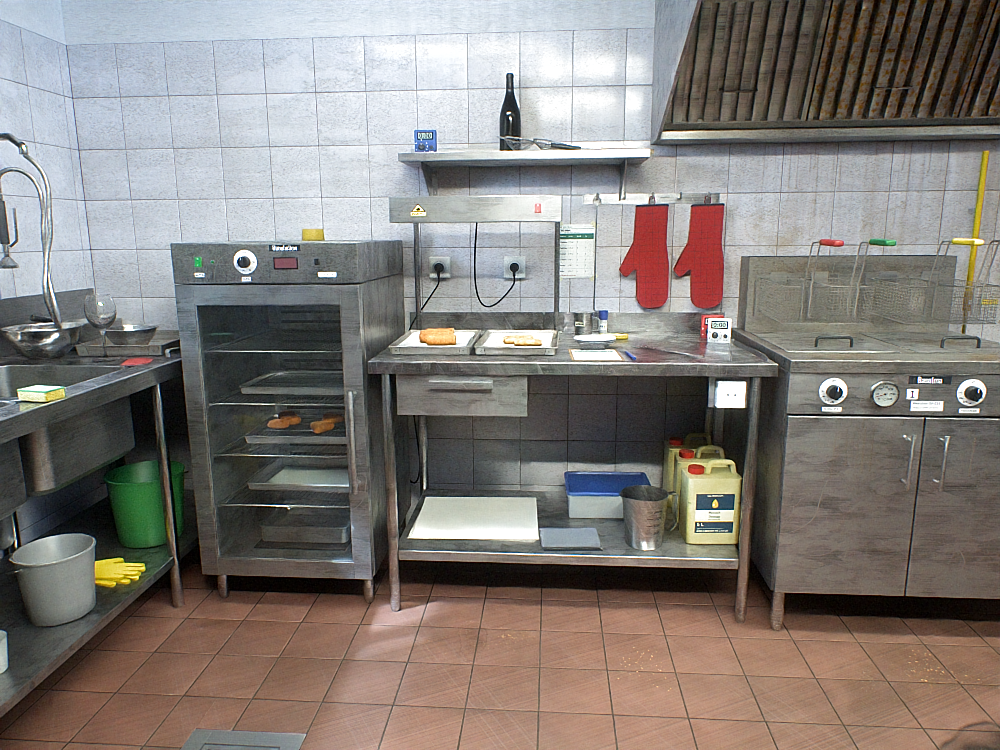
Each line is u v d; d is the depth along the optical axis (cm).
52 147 274.0
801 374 209.6
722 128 257.3
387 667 212.4
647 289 278.8
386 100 276.1
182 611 244.9
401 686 203.4
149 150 287.0
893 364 206.5
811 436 213.0
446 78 272.8
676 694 199.0
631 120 270.7
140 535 248.9
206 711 193.3
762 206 273.2
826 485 215.7
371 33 272.0
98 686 204.4
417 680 206.1
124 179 290.2
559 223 274.7
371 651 220.6
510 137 253.0
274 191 286.4
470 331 271.4
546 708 193.5
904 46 238.2
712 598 251.0
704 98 255.3
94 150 288.8
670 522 262.1
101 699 198.6
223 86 279.8
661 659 215.3
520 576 268.1
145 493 245.4
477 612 242.9
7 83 251.1
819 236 273.8
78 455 203.1
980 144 263.0
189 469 313.6
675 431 293.4
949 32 234.7
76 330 245.7
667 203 275.3
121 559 238.1
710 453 265.7
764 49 241.5
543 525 260.3
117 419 221.3
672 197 274.7
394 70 273.7
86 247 294.6
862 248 273.5
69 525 271.0
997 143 262.5
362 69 274.5
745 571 230.5
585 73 268.6
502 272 285.9
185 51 278.3
